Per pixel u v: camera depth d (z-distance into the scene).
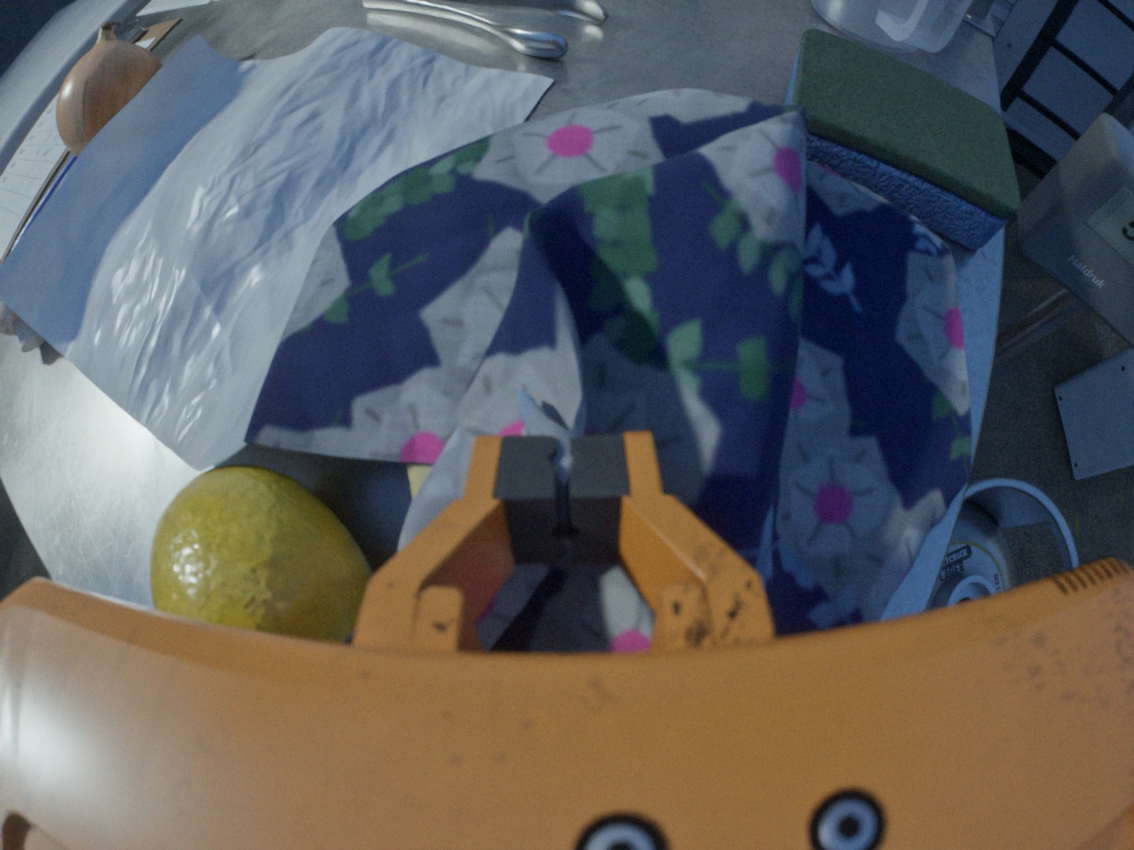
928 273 0.153
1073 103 0.590
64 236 0.175
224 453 0.117
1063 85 0.576
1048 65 0.566
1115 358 0.722
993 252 0.161
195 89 0.215
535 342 0.104
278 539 0.100
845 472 0.142
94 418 0.171
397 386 0.133
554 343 0.101
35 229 0.160
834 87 0.146
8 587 1.020
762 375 0.106
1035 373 0.982
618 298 0.124
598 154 0.144
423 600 0.063
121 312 0.171
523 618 0.128
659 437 0.112
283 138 0.176
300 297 0.146
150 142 0.203
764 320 0.106
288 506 0.109
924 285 0.153
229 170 0.173
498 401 0.113
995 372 0.992
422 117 0.190
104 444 0.167
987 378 0.148
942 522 0.138
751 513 0.106
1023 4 0.342
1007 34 0.402
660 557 0.075
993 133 0.140
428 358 0.134
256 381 0.135
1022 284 1.045
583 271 0.128
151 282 0.172
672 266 0.113
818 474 0.142
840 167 0.157
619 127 0.146
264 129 0.174
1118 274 0.251
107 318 0.174
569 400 0.096
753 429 0.105
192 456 0.127
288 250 0.178
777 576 0.125
